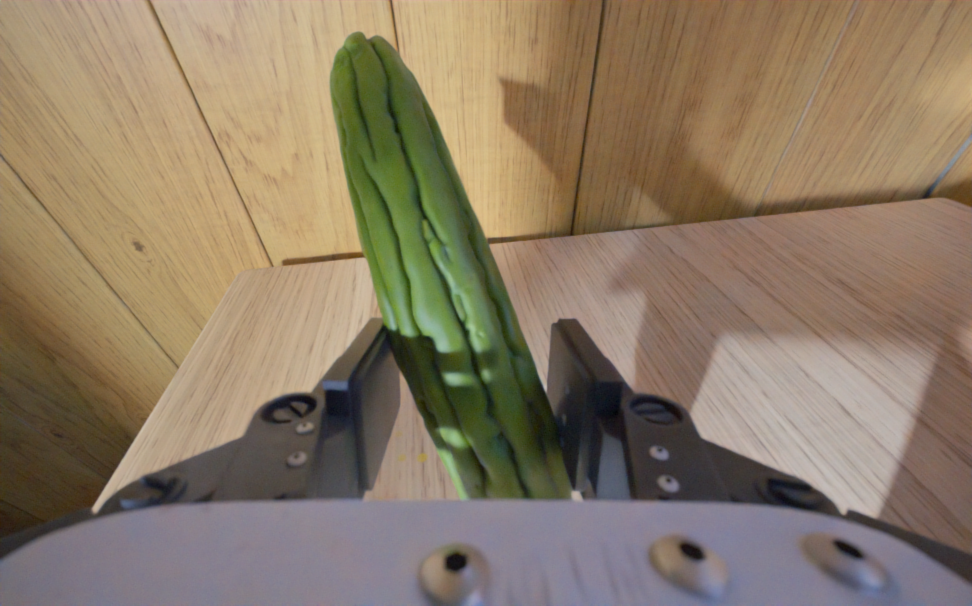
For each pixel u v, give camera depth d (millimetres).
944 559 51
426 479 159
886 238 290
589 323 229
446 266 95
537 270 274
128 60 226
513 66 256
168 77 233
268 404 71
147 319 342
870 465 157
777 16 259
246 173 275
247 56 232
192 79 236
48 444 430
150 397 405
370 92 109
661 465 57
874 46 280
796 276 258
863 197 368
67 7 208
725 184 337
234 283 275
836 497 148
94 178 263
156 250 303
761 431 171
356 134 107
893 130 327
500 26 240
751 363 201
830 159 336
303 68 240
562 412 98
